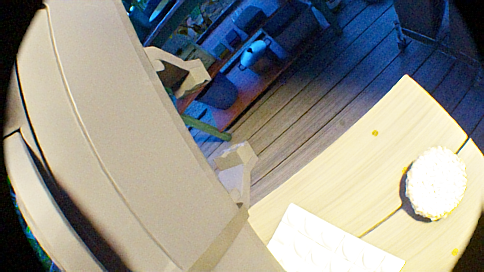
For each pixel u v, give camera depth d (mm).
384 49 986
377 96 960
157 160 64
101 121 52
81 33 51
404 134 186
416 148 173
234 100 1439
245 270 74
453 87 673
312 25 1159
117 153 53
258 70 1325
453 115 657
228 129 1605
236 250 75
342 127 1048
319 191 232
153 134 66
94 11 56
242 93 1429
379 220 177
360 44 1100
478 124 549
